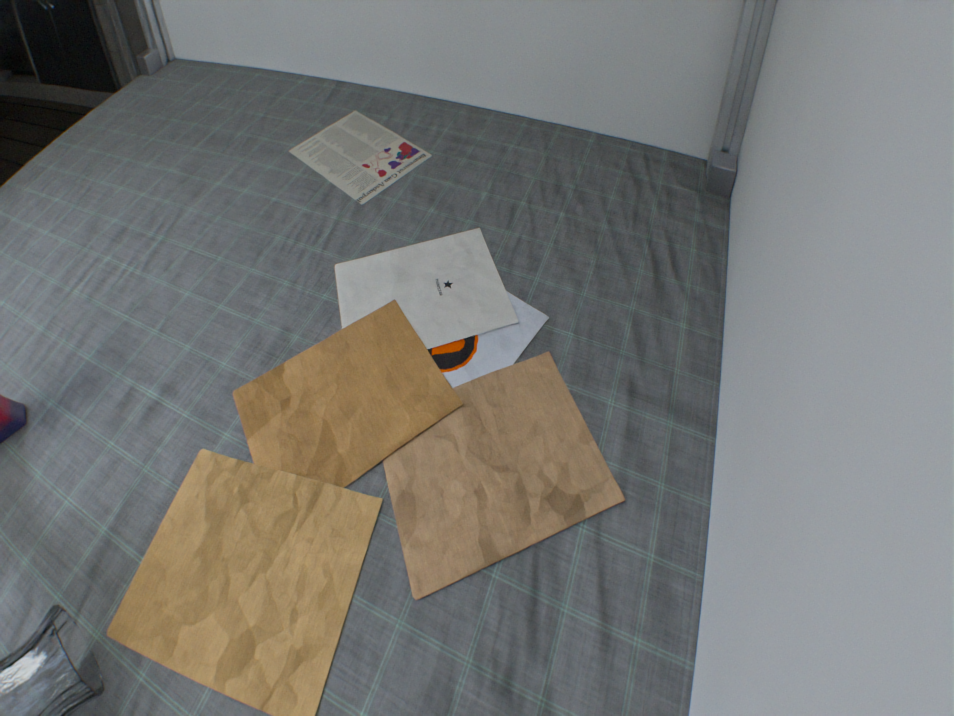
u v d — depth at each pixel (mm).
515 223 694
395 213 715
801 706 189
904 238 184
